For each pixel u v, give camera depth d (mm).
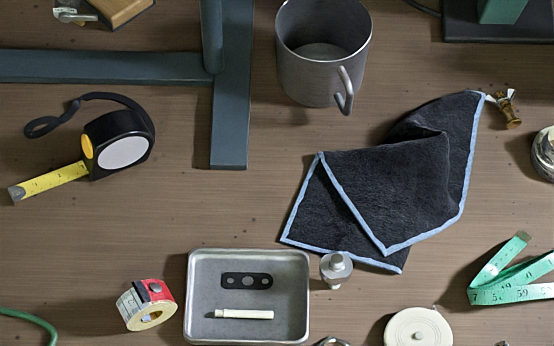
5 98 1371
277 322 1230
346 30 1374
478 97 1358
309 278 1259
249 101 1356
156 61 1380
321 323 1234
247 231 1287
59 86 1379
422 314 1225
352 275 1261
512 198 1308
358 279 1259
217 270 1259
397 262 1256
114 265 1266
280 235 1285
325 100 1349
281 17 1328
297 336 1223
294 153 1336
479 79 1387
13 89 1377
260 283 1251
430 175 1287
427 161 1289
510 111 1348
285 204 1303
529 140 1346
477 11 1414
